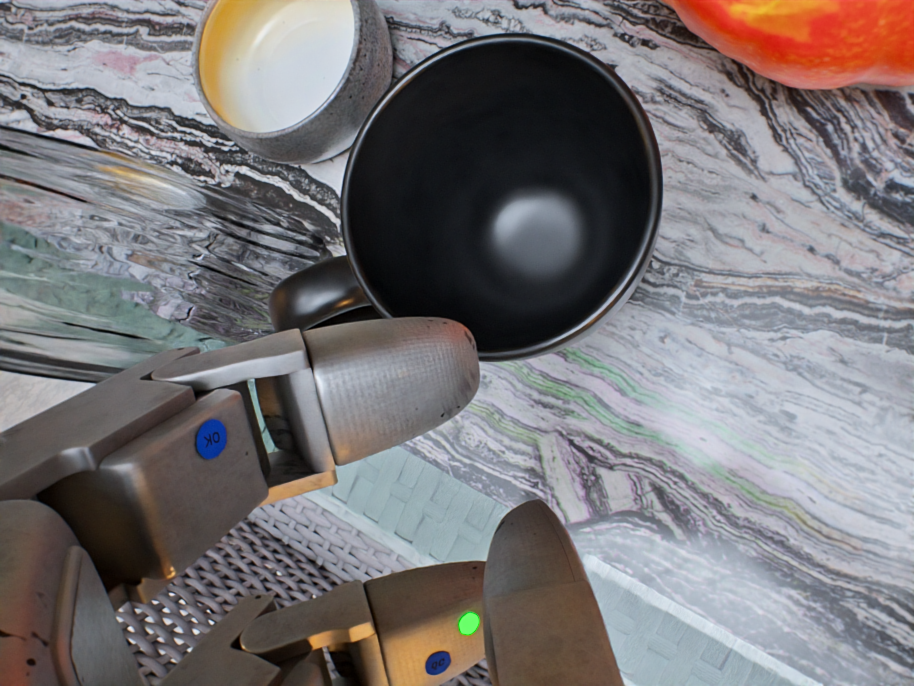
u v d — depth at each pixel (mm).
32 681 58
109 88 352
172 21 342
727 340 257
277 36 315
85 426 99
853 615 240
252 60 317
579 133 239
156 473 95
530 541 107
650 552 261
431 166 246
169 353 127
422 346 125
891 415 240
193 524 101
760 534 250
